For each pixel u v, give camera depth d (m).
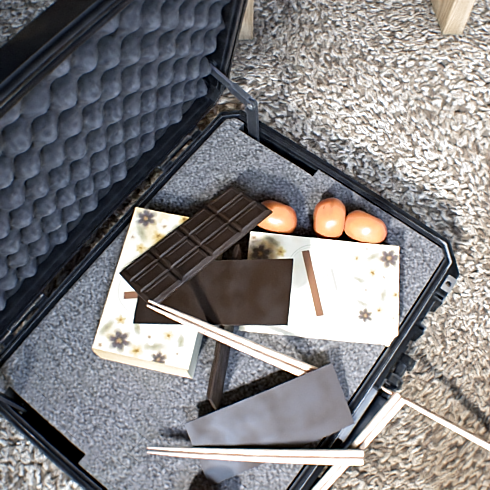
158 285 0.634
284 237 0.693
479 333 0.773
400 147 0.895
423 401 0.736
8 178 0.469
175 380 0.660
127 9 0.467
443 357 0.759
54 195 0.592
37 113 0.442
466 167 0.881
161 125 0.722
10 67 0.376
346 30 0.996
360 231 0.690
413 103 0.931
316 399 0.635
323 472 0.700
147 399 0.651
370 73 0.956
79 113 0.517
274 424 0.626
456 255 0.820
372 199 0.761
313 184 0.766
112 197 0.733
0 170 0.462
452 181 0.871
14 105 0.379
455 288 0.800
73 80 0.467
